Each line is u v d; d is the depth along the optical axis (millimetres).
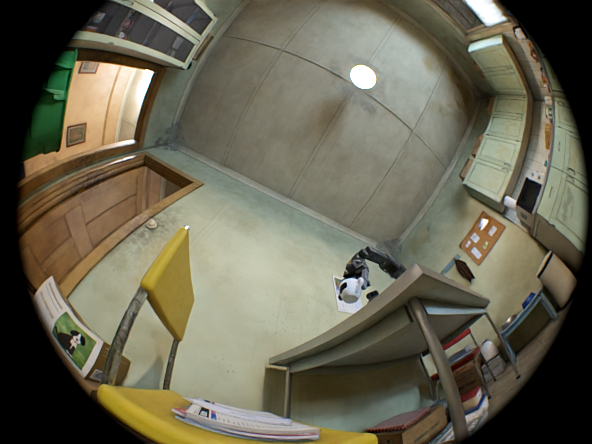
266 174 2207
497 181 966
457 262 1389
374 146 2019
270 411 308
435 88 1527
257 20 1199
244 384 402
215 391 307
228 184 1932
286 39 1388
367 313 297
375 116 1842
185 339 454
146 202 1919
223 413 97
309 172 2194
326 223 2442
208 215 1284
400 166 2120
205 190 1557
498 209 1005
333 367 551
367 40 1337
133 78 1281
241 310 768
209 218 1262
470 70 1054
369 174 2189
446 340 619
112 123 1437
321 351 409
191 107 1750
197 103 1734
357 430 227
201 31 786
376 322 315
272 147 2052
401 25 1093
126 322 96
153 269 193
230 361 481
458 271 1318
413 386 518
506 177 834
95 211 756
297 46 1443
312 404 393
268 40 1386
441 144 1919
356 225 2540
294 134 1981
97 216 794
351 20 1186
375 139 1977
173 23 415
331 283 1352
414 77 1516
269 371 515
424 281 251
